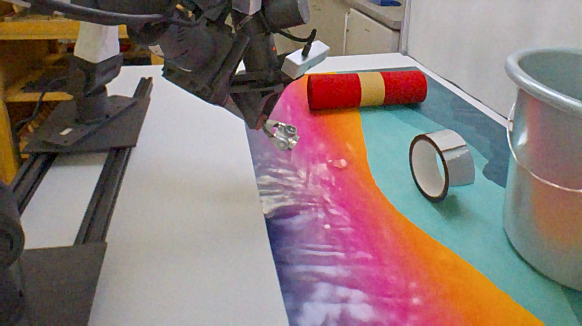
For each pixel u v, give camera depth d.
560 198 0.393
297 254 0.453
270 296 0.390
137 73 0.991
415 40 1.290
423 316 0.373
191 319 0.350
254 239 0.473
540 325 0.357
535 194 0.424
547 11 0.772
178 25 0.351
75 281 0.339
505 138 0.775
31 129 1.228
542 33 0.785
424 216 0.535
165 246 0.443
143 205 0.511
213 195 0.551
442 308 0.383
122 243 0.437
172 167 0.608
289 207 0.538
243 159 0.652
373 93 0.856
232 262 0.432
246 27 0.537
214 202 0.536
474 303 0.389
